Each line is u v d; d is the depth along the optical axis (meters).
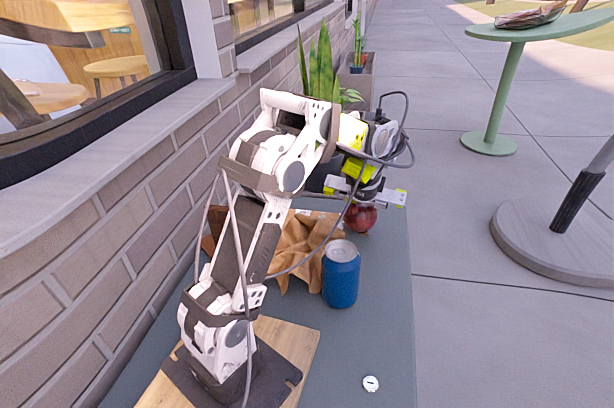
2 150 0.413
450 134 2.367
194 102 0.639
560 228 1.350
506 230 1.397
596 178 1.201
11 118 0.812
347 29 3.065
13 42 1.747
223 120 0.809
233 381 0.411
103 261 0.472
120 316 0.515
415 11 9.409
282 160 0.341
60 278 0.405
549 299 1.183
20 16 0.623
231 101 0.844
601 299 1.186
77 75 3.103
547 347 1.039
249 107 0.965
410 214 1.627
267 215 0.363
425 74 3.700
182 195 0.662
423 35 5.890
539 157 2.048
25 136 0.452
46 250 0.384
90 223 0.443
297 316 0.567
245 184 0.335
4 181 0.400
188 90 0.710
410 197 1.745
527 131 2.372
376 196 0.638
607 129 2.316
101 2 0.711
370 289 0.607
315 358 0.504
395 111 2.782
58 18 0.605
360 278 0.629
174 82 0.703
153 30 0.701
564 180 1.821
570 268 1.210
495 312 1.149
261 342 0.502
